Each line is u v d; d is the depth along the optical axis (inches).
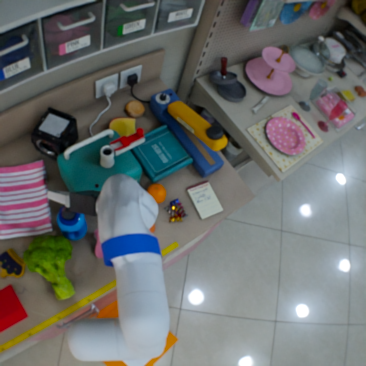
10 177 35.00
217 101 49.11
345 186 92.58
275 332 68.24
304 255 78.86
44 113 37.68
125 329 17.12
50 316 29.86
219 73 51.79
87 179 32.36
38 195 34.87
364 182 95.41
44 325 29.22
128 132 41.10
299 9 44.66
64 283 29.68
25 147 37.70
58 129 34.78
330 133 52.05
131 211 20.05
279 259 76.91
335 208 87.81
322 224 84.31
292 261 77.39
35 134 33.90
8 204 33.55
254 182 77.32
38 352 55.49
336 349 68.56
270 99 52.11
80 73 37.20
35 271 30.12
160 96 41.20
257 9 38.56
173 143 40.38
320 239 82.03
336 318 72.54
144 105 44.48
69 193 28.79
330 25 63.06
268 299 71.67
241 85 51.34
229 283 71.63
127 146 32.50
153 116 43.93
